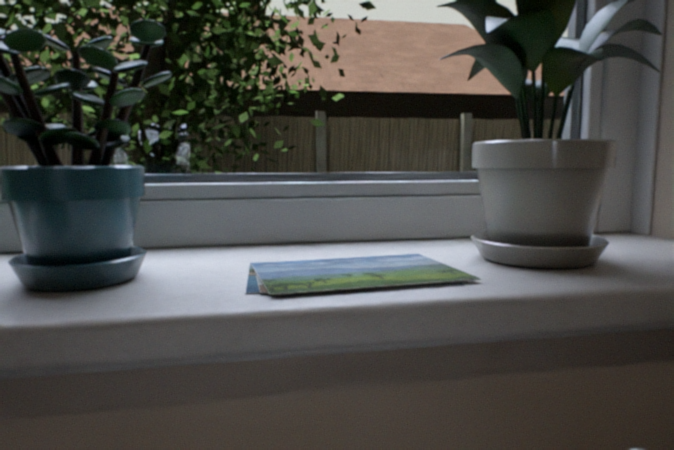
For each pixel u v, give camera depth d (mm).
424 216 617
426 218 618
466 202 625
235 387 372
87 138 366
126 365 344
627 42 641
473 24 453
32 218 361
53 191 352
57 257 369
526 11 376
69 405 352
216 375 369
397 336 343
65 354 304
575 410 430
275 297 356
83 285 372
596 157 422
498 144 442
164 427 366
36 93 371
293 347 331
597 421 436
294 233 590
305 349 335
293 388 381
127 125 388
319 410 387
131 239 408
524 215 443
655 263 469
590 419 434
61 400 350
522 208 443
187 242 568
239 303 341
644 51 642
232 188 576
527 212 441
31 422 348
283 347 329
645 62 432
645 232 648
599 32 458
